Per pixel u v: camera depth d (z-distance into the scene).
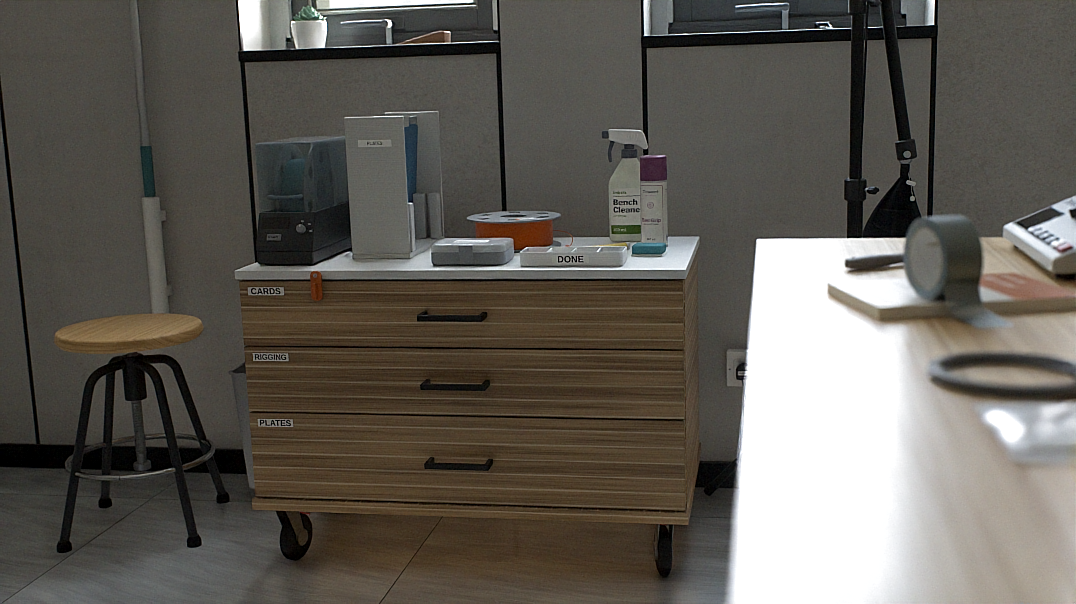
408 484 2.452
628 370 2.328
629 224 2.642
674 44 2.796
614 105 2.853
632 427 2.347
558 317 2.333
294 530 2.571
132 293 3.162
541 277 2.321
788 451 0.785
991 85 2.698
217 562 2.605
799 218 2.825
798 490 0.712
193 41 3.009
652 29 2.992
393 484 2.457
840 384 0.945
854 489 0.710
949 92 2.716
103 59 3.059
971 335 1.099
